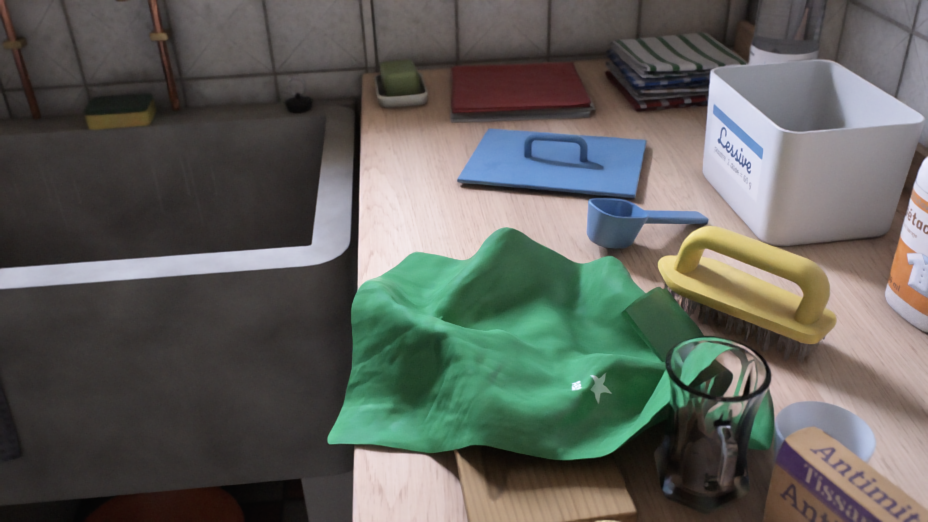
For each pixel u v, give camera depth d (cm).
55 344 96.5
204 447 106.7
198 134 133.5
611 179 99.1
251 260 95.6
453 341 64.2
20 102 135.7
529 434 58.4
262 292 95.6
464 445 59.4
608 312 74.4
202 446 106.6
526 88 125.4
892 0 99.3
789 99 99.0
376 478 60.7
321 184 112.0
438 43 137.3
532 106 118.8
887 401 66.1
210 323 97.1
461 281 74.5
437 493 59.3
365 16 133.9
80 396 100.7
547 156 105.3
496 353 65.0
